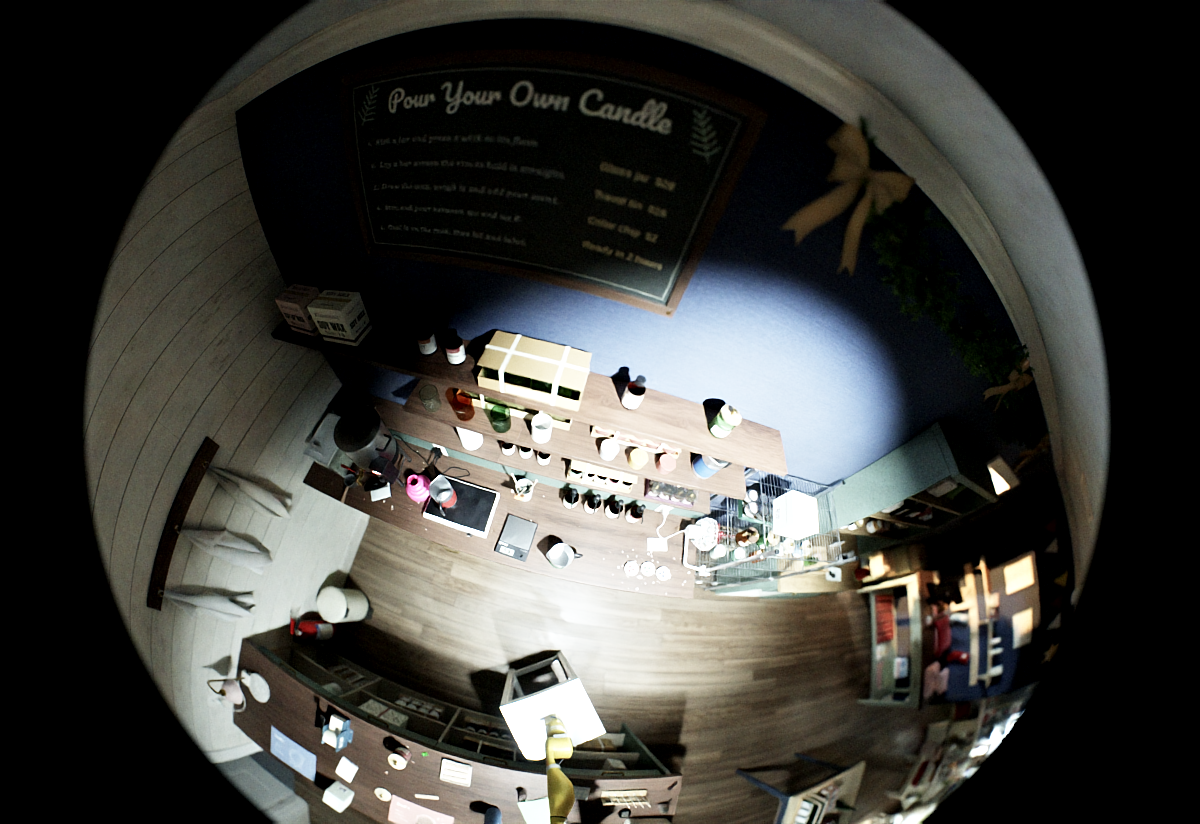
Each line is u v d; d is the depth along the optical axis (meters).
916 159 0.234
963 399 0.659
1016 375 0.359
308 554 1.242
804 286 0.604
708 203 0.500
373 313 0.922
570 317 0.848
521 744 0.870
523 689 1.568
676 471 1.190
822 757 1.295
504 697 1.083
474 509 1.344
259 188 0.423
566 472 1.463
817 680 1.821
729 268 0.628
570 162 0.475
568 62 0.293
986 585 1.080
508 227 0.617
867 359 0.709
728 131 0.365
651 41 0.251
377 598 1.646
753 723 1.578
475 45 0.259
